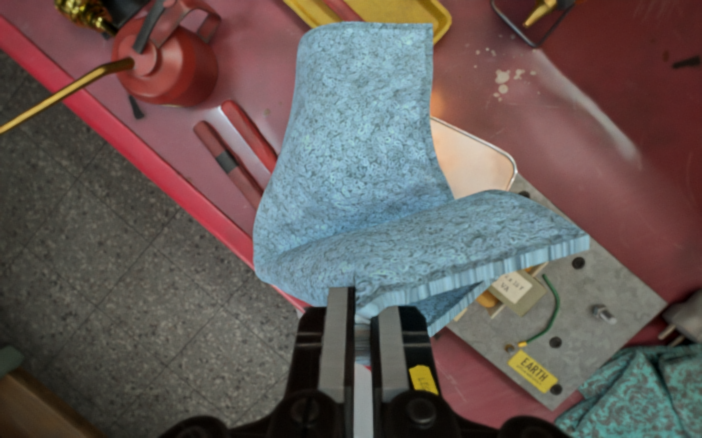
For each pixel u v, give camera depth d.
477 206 0.140
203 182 0.424
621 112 0.391
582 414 0.440
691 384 0.401
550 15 0.380
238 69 0.403
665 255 0.412
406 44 0.216
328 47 0.218
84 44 0.407
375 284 0.105
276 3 0.391
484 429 0.078
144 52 0.328
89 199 1.326
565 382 0.411
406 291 0.102
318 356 0.095
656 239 0.410
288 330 1.367
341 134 0.196
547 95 0.392
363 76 0.208
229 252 1.331
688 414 0.396
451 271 0.105
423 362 0.093
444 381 0.448
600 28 0.380
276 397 1.411
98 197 1.323
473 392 0.448
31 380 1.434
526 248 0.107
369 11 0.385
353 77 0.208
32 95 1.278
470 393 0.448
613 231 0.411
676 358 0.403
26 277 1.385
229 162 0.406
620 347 0.402
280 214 0.230
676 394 0.397
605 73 0.386
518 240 0.111
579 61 0.386
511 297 0.336
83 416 1.466
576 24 0.380
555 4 0.257
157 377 1.423
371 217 0.215
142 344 1.404
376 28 0.219
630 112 0.391
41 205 1.338
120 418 1.459
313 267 0.145
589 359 0.405
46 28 0.406
